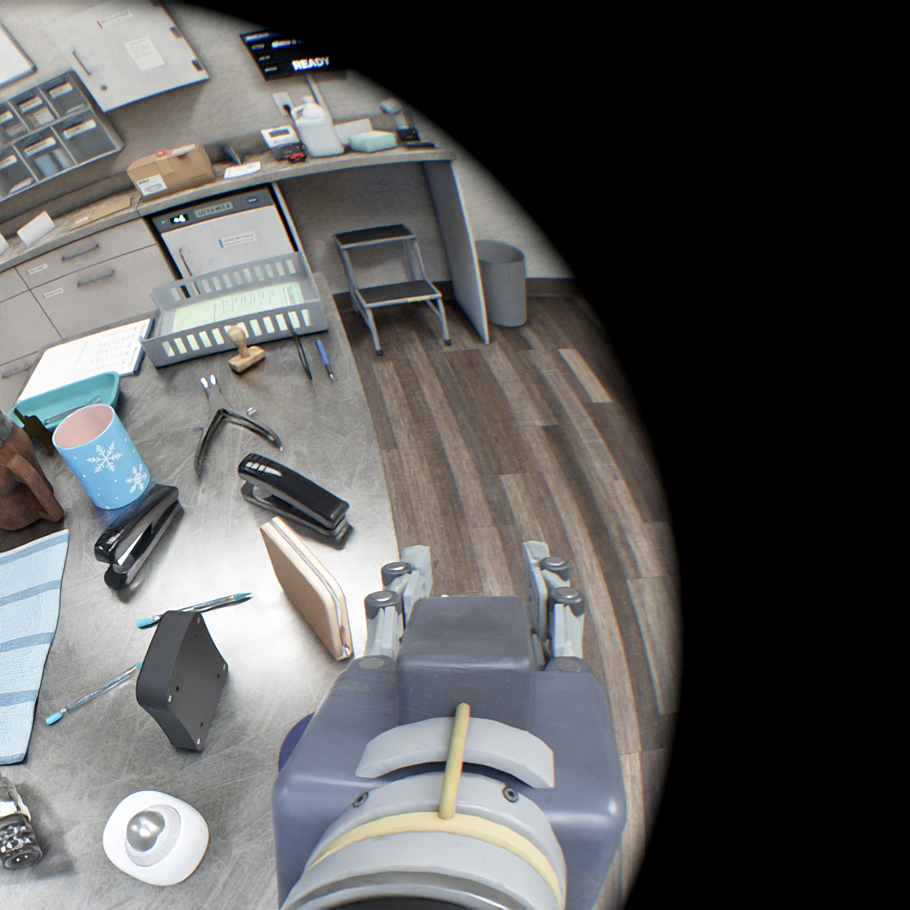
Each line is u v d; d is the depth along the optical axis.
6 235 2.370
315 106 1.171
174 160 1.541
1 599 0.833
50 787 0.622
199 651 0.523
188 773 0.548
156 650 0.502
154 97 1.568
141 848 0.488
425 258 1.771
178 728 0.525
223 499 0.721
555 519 1.190
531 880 0.059
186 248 1.832
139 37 1.185
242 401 0.810
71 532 0.841
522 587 1.185
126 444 0.760
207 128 1.640
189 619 0.503
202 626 0.523
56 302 2.219
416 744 0.093
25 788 0.638
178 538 0.725
